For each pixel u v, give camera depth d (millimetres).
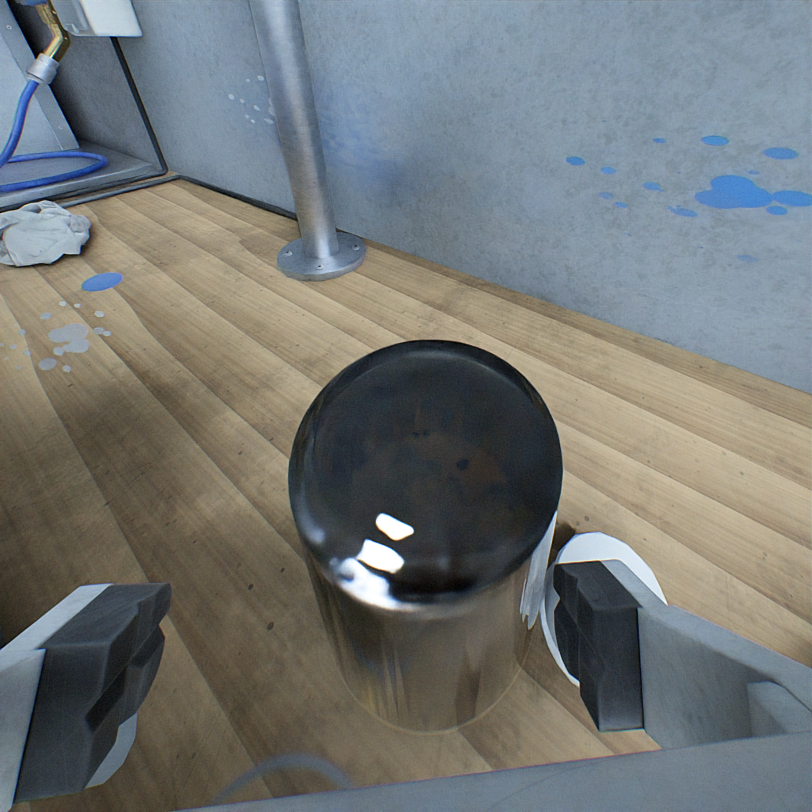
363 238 396
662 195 224
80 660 54
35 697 52
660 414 212
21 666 51
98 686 54
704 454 192
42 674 53
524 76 238
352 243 369
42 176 562
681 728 59
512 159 267
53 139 674
